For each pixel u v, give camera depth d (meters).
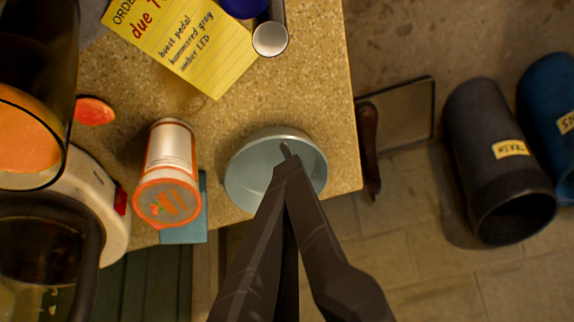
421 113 1.894
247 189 0.543
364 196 1.997
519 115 1.967
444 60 1.716
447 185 1.927
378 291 0.099
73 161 0.457
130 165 0.505
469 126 1.707
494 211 1.765
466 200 1.868
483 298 1.669
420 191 1.940
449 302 1.693
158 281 1.428
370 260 1.850
